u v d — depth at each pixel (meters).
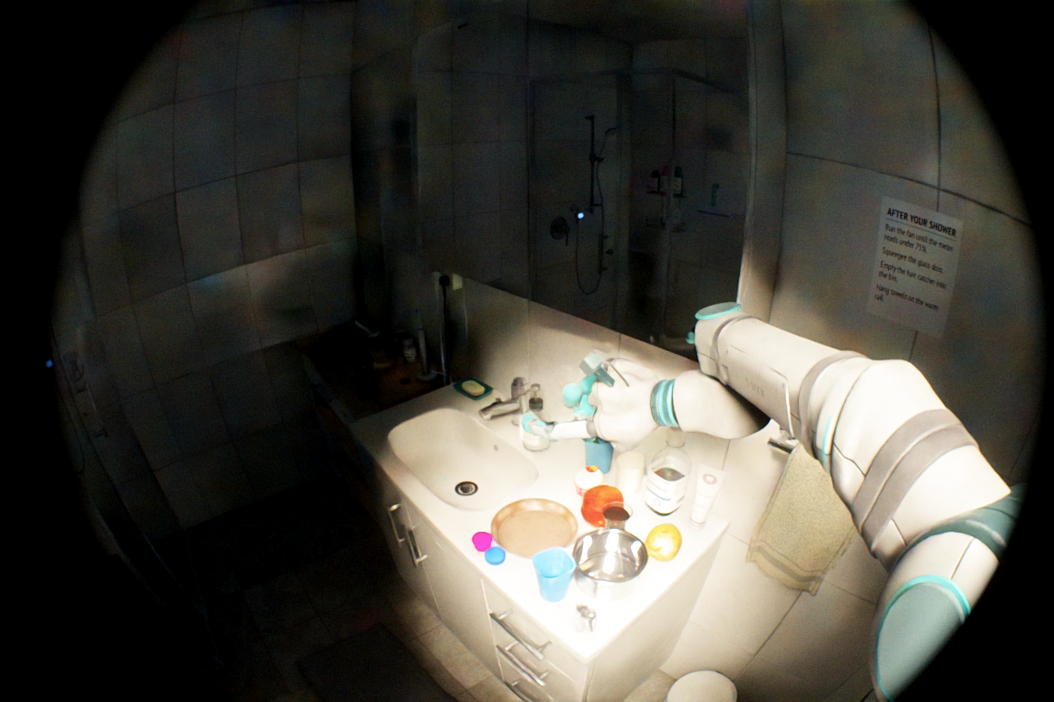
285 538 1.776
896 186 0.500
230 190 1.511
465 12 1.054
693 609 1.071
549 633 0.688
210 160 1.393
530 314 1.226
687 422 0.525
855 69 0.474
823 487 0.642
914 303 0.528
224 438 1.776
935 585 0.095
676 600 0.872
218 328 1.650
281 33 1.370
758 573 0.882
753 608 0.911
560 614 0.712
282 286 1.830
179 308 1.485
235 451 1.832
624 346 1.017
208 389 1.672
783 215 0.667
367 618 1.450
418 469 1.276
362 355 1.780
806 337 0.697
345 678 1.157
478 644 1.119
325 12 1.460
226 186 1.491
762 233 0.617
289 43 1.421
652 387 0.566
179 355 1.530
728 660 1.012
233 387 1.767
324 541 1.805
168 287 1.420
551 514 0.950
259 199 1.624
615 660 0.762
